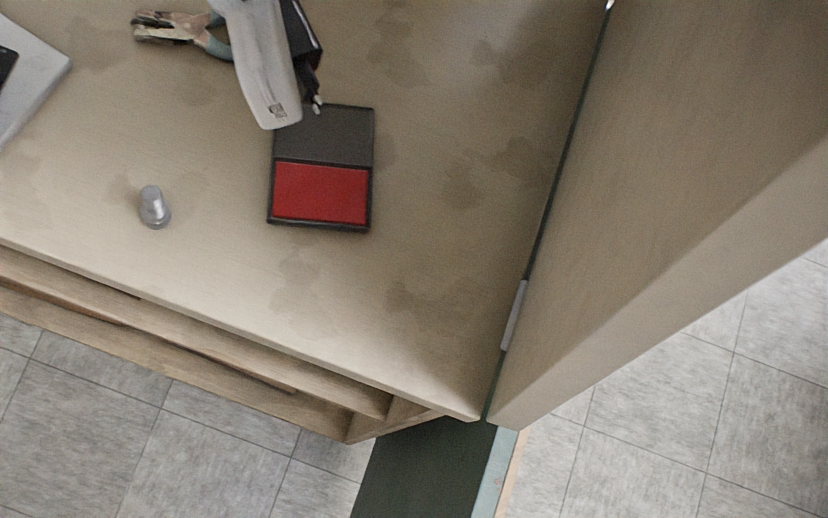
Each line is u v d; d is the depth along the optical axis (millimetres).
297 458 1710
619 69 686
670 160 395
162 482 1669
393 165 853
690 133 374
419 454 1212
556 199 827
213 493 1675
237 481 1686
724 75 350
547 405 643
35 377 1690
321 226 817
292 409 1613
